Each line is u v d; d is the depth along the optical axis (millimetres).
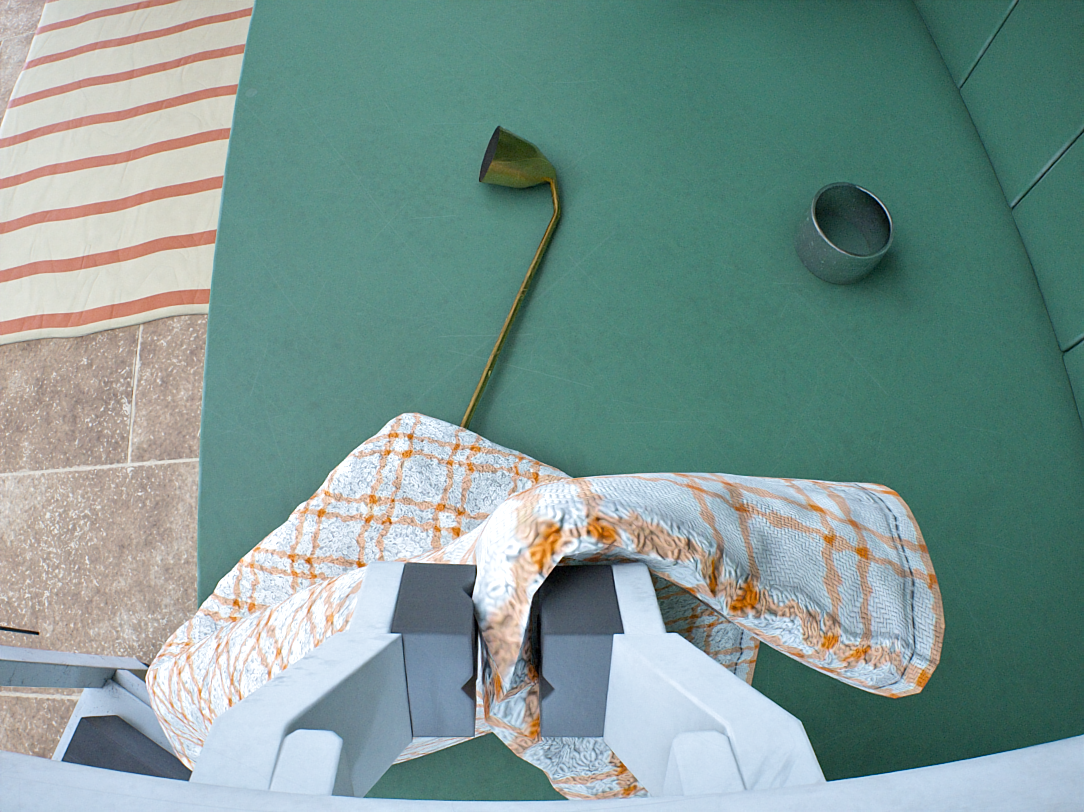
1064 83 318
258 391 333
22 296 1295
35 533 1155
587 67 403
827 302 360
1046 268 361
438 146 380
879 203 349
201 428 327
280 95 390
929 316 360
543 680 93
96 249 1334
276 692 72
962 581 317
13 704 1055
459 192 371
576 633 86
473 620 90
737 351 349
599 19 416
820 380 346
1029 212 368
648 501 104
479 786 283
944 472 334
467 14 414
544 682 92
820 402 342
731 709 73
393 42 405
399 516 283
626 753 88
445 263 358
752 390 343
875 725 295
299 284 351
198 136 1427
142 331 1287
